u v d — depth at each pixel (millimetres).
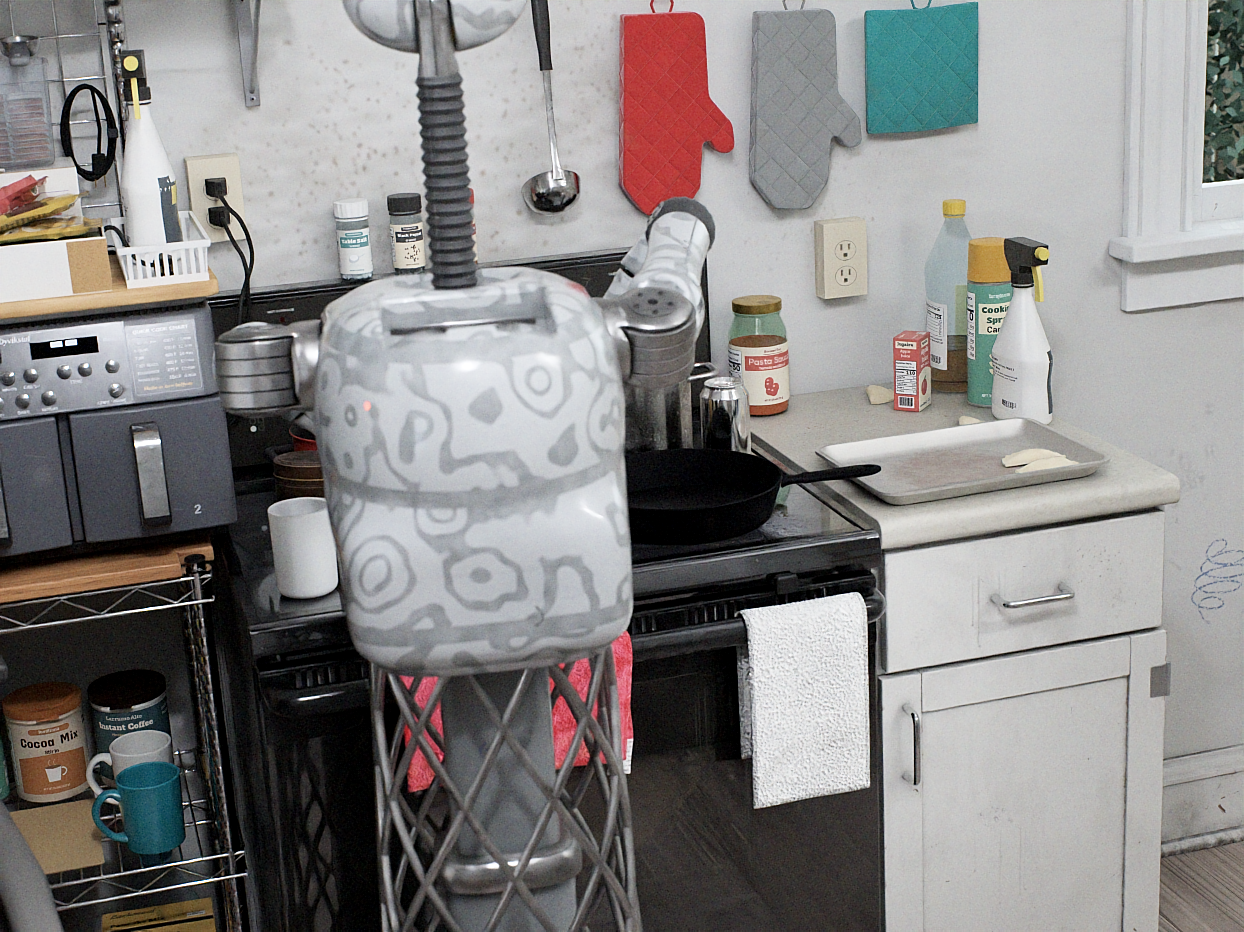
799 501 2547
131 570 2414
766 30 2849
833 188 2992
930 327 3017
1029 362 2779
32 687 2762
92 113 2653
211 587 2469
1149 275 3171
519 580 1676
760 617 2325
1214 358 3269
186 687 2906
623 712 2299
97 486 2394
